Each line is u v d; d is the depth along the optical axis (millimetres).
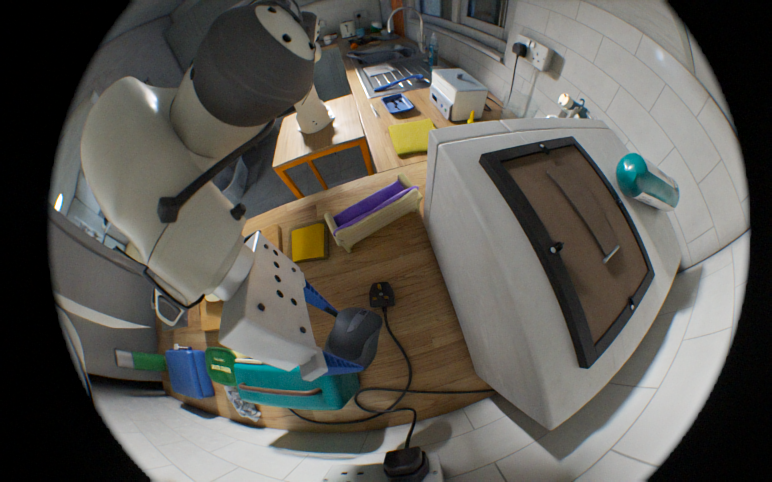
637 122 190
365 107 706
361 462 166
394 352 357
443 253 344
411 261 436
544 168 180
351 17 1450
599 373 93
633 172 132
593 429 68
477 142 212
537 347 119
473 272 223
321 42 1527
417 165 549
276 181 1803
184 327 371
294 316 147
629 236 135
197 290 84
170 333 354
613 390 98
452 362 339
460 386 314
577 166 180
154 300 305
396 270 430
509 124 230
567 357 110
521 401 137
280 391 205
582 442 62
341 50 1195
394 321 385
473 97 539
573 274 131
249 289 116
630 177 139
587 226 144
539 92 476
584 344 101
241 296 109
